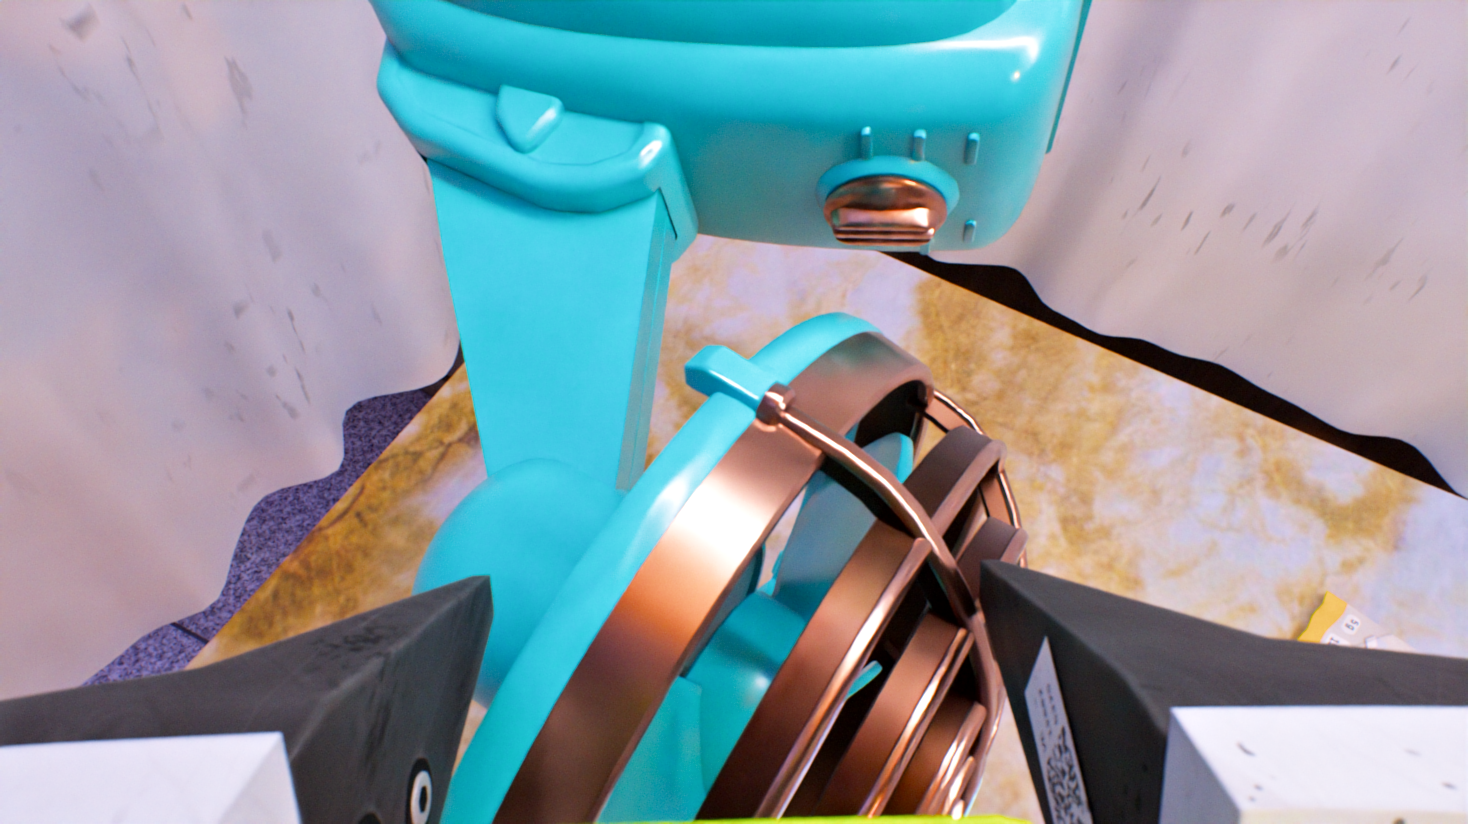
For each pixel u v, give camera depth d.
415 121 0.212
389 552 0.563
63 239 0.395
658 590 0.123
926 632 0.140
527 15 0.199
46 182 0.378
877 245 0.215
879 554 0.133
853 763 0.132
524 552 0.176
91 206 0.394
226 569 0.550
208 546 0.529
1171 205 0.580
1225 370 1.209
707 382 0.138
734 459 0.132
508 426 0.198
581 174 0.203
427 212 0.558
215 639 0.533
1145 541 0.592
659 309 0.218
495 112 0.209
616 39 0.197
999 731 0.530
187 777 0.076
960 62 0.186
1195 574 0.583
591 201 0.206
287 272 0.510
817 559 0.190
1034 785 0.119
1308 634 0.560
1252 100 0.521
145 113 0.380
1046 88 0.191
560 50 0.200
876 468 0.135
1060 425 0.631
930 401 0.196
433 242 0.572
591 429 0.196
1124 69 0.553
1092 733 0.097
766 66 0.192
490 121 0.211
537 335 0.204
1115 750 0.091
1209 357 0.660
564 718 0.120
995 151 0.198
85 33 0.349
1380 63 0.488
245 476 0.554
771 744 0.123
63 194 0.385
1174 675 0.088
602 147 0.206
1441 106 0.490
